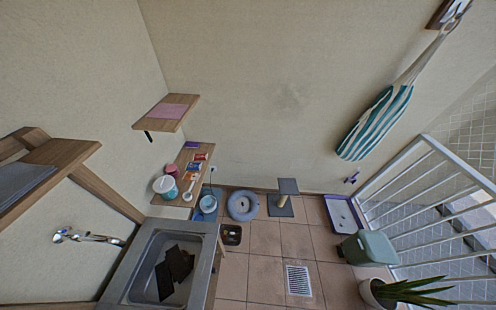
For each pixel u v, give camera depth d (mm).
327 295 1254
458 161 934
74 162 376
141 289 748
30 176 328
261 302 1212
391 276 1359
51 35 448
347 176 1596
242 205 1744
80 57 525
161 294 757
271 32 785
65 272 531
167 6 746
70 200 529
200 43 847
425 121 1072
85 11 529
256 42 822
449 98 947
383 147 1273
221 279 1307
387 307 1100
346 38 778
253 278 1318
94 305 600
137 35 762
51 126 464
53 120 467
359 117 1092
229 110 1140
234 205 1763
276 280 1313
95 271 640
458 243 1575
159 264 839
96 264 642
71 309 519
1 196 293
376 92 957
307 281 1312
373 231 1290
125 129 734
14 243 408
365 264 1251
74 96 517
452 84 889
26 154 384
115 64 656
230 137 1336
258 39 811
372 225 1681
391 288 1054
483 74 840
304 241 1543
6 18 366
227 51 864
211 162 1618
